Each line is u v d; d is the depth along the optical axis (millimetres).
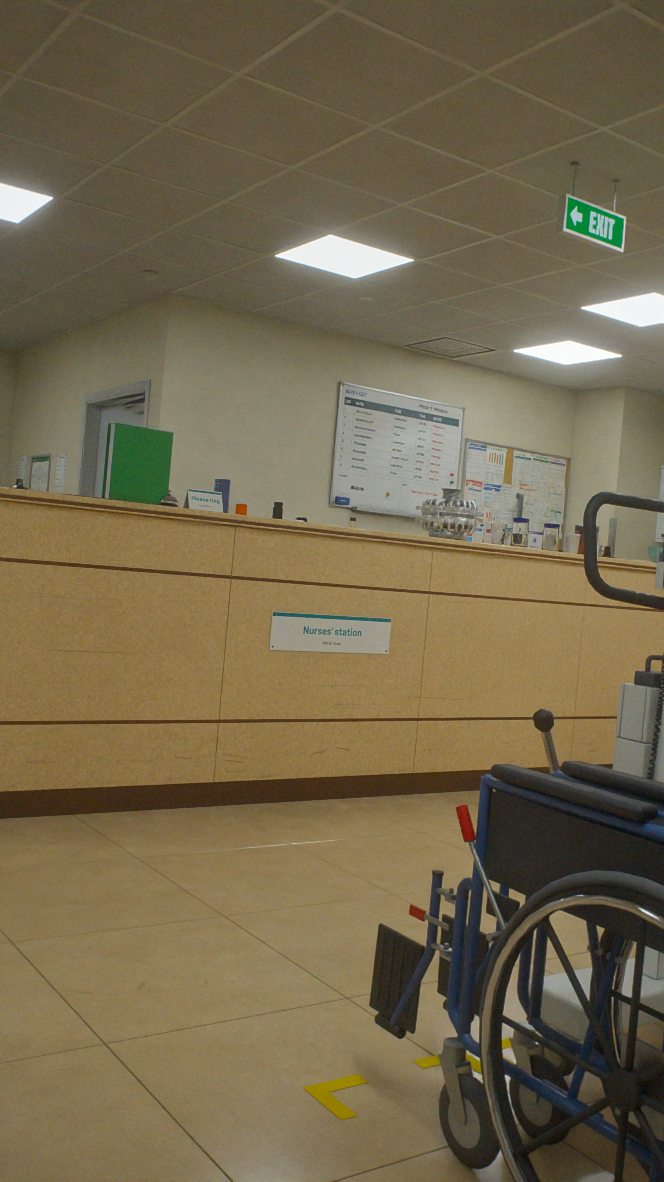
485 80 3598
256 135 4236
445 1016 2409
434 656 4867
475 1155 1766
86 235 5794
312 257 5835
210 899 3097
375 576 4651
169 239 5738
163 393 6907
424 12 3196
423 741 4859
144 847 3584
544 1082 1683
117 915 2889
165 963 2578
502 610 5089
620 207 4671
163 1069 2043
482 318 6862
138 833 3756
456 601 4922
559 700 5344
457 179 4516
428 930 1909
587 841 1629
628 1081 1467
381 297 6562
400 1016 1963
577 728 5430
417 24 3270
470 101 3767
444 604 4882
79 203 5253
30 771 3831
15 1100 1878
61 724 3886
